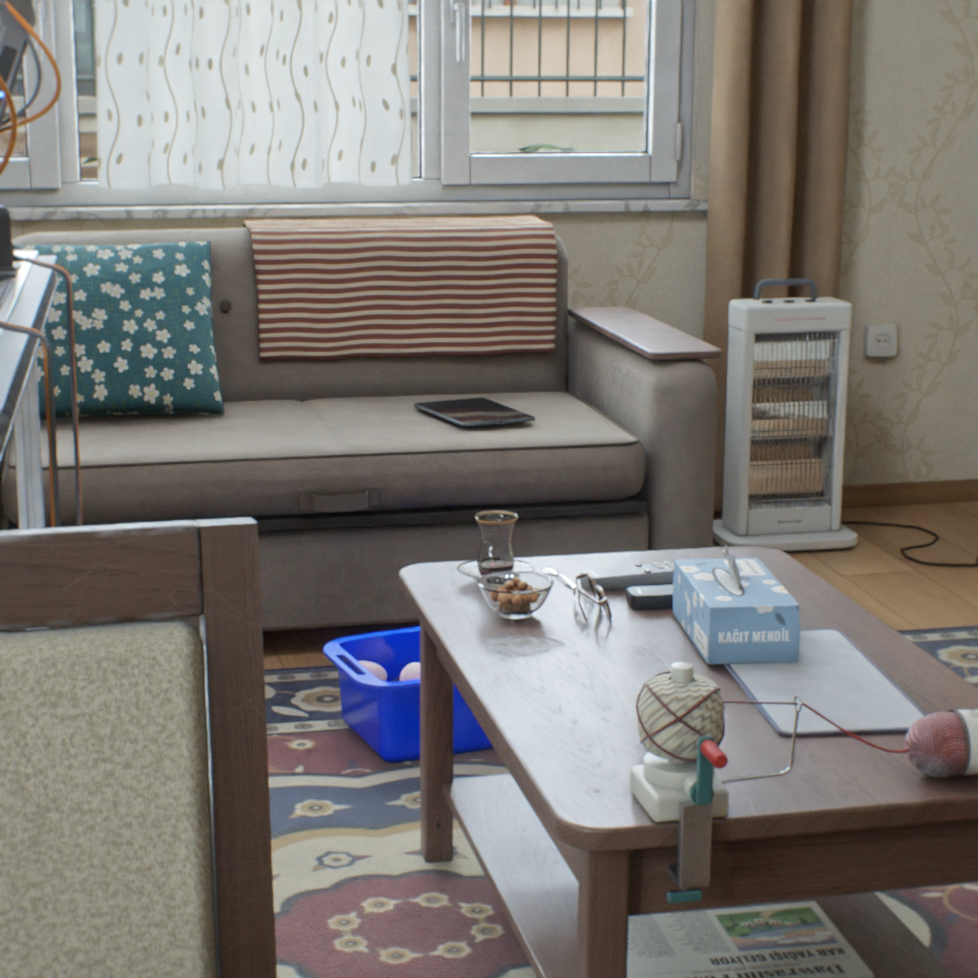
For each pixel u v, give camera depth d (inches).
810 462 182.76
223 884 42.38
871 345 194.00
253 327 166.43
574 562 111.09
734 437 180.80
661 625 99.19
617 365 161.32
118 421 156.17
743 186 183.13
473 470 148.03
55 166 173.67
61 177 174.84
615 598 103.96
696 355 151.81
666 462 152.26
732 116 181.32
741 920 93.52
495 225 170.32
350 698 131.45
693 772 74.28
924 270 194.40
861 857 78.43
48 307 107.10
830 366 179.47
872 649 95.46
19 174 173.14
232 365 166.73
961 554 180.60
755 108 186.15
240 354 166.68
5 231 101.01
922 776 78.97
